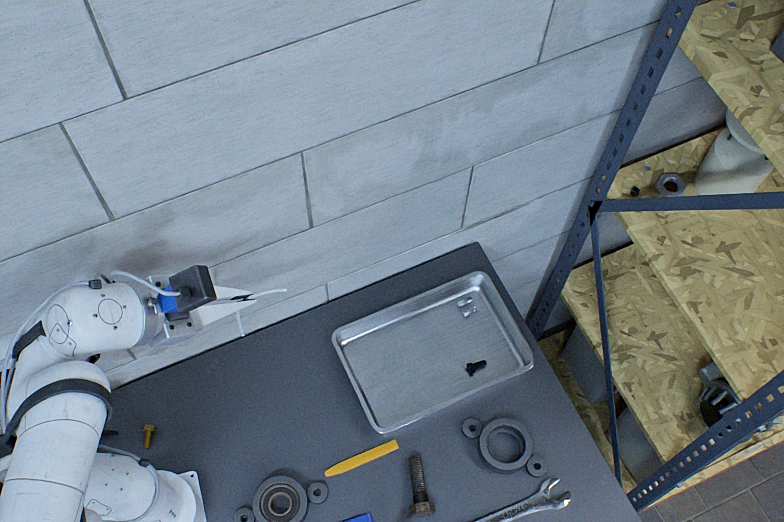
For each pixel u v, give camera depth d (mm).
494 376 1443
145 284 916
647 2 1147
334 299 1521
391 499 1350
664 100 1421
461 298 1508
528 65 1152
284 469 1370
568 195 1582
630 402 1741
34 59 781
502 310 1463
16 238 991
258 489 1325
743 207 1141
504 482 1365
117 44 809
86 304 908
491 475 1369
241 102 960
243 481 1360
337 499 1349
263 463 1374
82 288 920
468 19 1011
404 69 1039
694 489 2224
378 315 1449
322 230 1290
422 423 1407
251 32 873
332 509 1342
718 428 1429
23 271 1051
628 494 1921
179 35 834
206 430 1397
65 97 837
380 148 1166
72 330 902
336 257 1386
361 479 1364
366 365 1449
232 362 1451
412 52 1018
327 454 1381
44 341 944
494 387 1436
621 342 1800
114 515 1093
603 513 1345
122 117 898
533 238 1688
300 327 1481
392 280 1524
